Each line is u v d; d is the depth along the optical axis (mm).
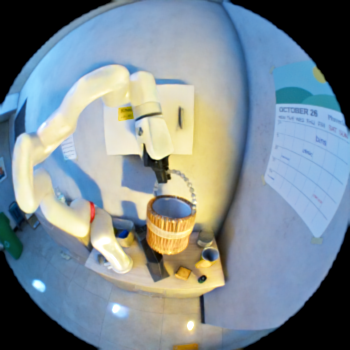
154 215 264
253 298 168
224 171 507
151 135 234
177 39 238
